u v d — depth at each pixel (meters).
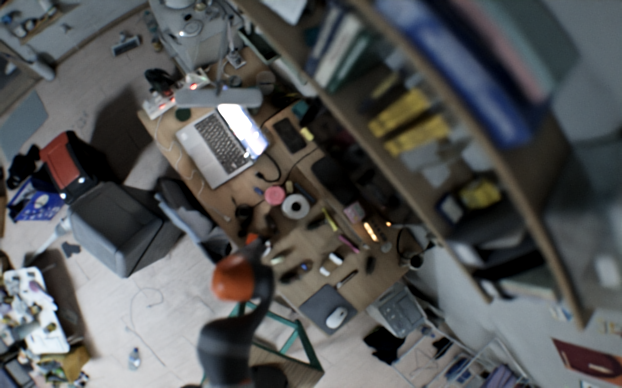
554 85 0.233
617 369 0.441
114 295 1.522
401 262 1.218
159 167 1.778
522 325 0.908
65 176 1.191
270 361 1.028
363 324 1.844
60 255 1.475
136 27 1.923
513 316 0.934
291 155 1.131
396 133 0.644
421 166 0.640
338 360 1.747
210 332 0.546
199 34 1.095
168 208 0.930
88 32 1.728
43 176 1.523
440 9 0.283
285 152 1.236
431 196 0.632
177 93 0.775
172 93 1.119
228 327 0.559
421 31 0.310
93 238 0.890
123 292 1.545
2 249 1.325
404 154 0.636
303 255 1.164
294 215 1.093
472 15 0.265
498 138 0.328
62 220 1.436
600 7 0.216
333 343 1.771
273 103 1.260
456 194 0.647
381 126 0.592
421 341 1.898
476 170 0.665
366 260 1.214
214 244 0.987
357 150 0.843
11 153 1.489
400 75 0.446
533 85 0.256
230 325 0.566
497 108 0.298
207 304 1.663
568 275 0.331
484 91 0.298
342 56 0.492
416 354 1.866
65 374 1.007
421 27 0.305
